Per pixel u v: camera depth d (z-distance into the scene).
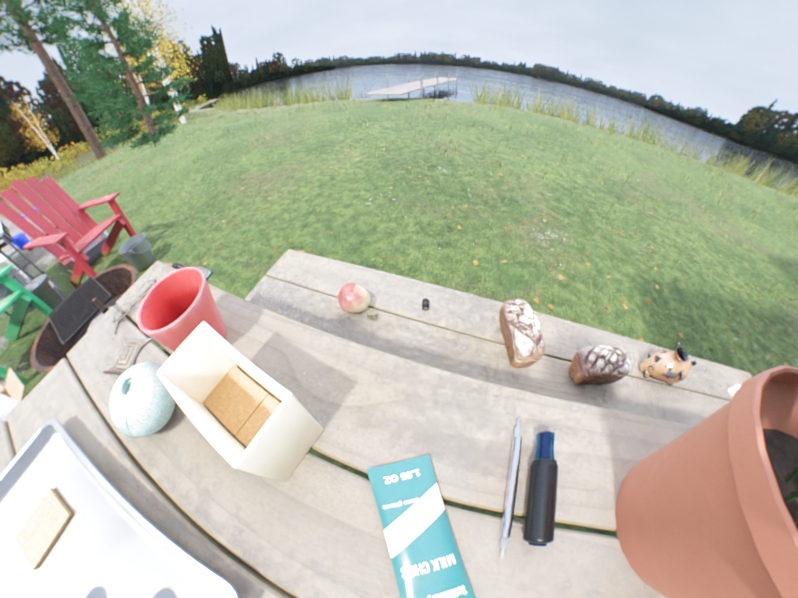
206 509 0.188
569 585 0.137
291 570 0.159
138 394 0.212
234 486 0.210
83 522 0.150
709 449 0.103
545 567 0.151
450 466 0.232
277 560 0.164
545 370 0.615
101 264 1.782
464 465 0.232
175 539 0.162
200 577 0.142
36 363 0.785
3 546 0.115
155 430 0.219
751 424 0.079
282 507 0.201
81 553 0.131
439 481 0.222
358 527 0.192
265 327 0.353
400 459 0.240
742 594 0.054
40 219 1.163
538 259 1.542
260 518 0.191
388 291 0.814
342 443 0.252
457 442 0.249
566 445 0.230
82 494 0.168
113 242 1.737
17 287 0.948
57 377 0.270
